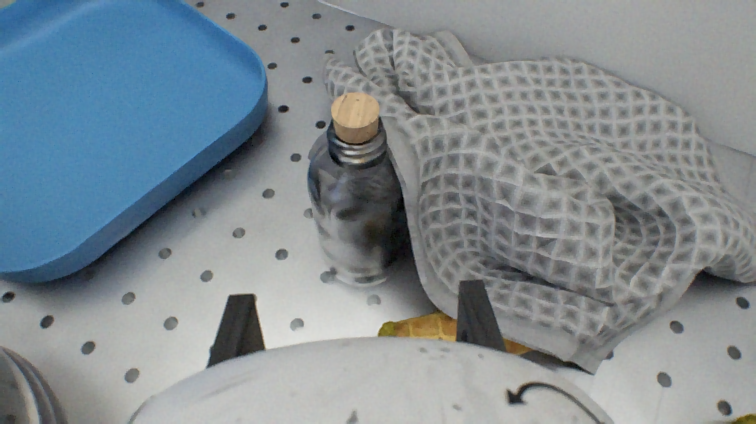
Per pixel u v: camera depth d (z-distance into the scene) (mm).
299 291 236
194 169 250
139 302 233
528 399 55
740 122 263
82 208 256
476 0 283
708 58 245
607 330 199
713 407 209
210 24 295
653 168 219
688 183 209
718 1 223
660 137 258
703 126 276
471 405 52
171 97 295
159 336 225
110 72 305
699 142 261
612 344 214
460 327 93
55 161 271
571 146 232
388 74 278
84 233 249
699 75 254
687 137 259
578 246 185
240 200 261
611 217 194
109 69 307
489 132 246
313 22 331
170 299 233
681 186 205
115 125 284
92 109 290
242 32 326
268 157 275
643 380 215
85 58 312
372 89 245
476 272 222
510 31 288
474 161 194
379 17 326
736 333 225
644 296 189
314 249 247
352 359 57
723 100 258
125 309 231
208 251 246
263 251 246
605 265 188
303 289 236
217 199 261
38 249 244
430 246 210
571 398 60
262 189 264
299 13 335
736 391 212
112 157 273
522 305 200
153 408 59
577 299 200
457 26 303
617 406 209
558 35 275
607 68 276
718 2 224
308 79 308
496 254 211
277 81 304
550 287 206
